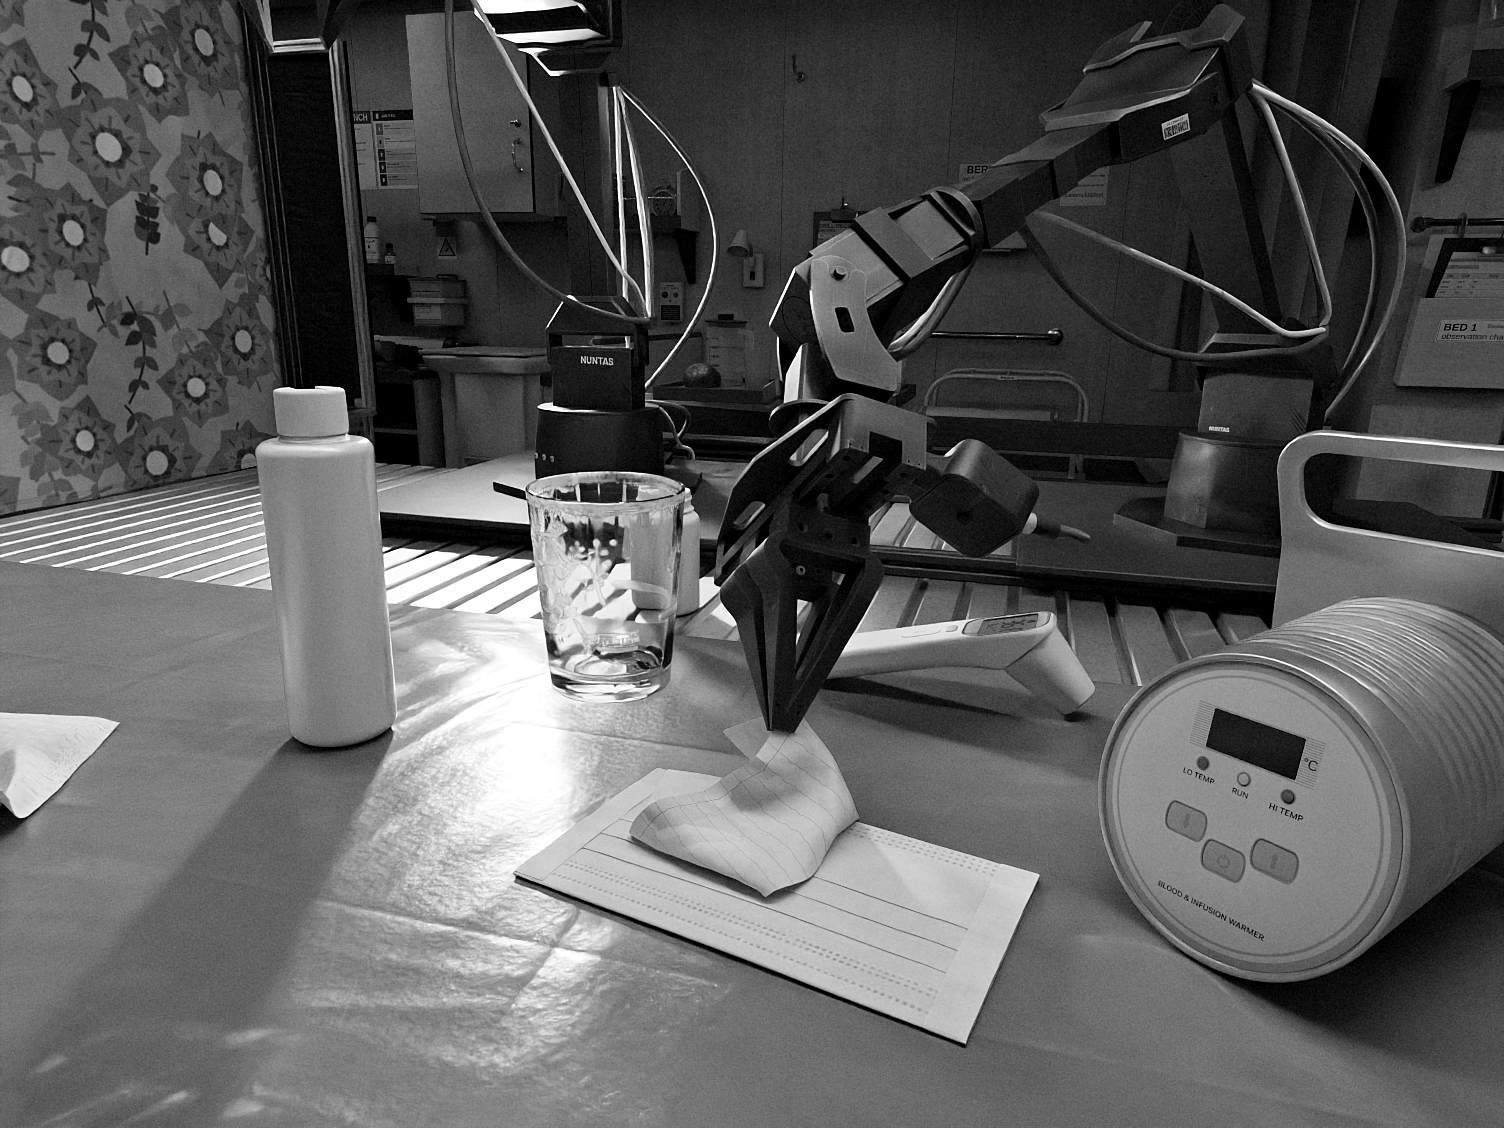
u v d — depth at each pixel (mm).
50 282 958
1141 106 557
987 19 3208
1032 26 3177
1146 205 3212
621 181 930
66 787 423
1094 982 310
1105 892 358
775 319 484
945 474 444
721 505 908
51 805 408
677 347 1047
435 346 3910
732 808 383
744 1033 286
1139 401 3366
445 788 426
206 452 1161
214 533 881
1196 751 328
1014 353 3442
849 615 389
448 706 512
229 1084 266
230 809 407
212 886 354
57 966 311
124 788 423
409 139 3885
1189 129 563
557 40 849
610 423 927
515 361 3484
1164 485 2543
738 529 471
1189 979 313
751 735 408
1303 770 300
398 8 3759
